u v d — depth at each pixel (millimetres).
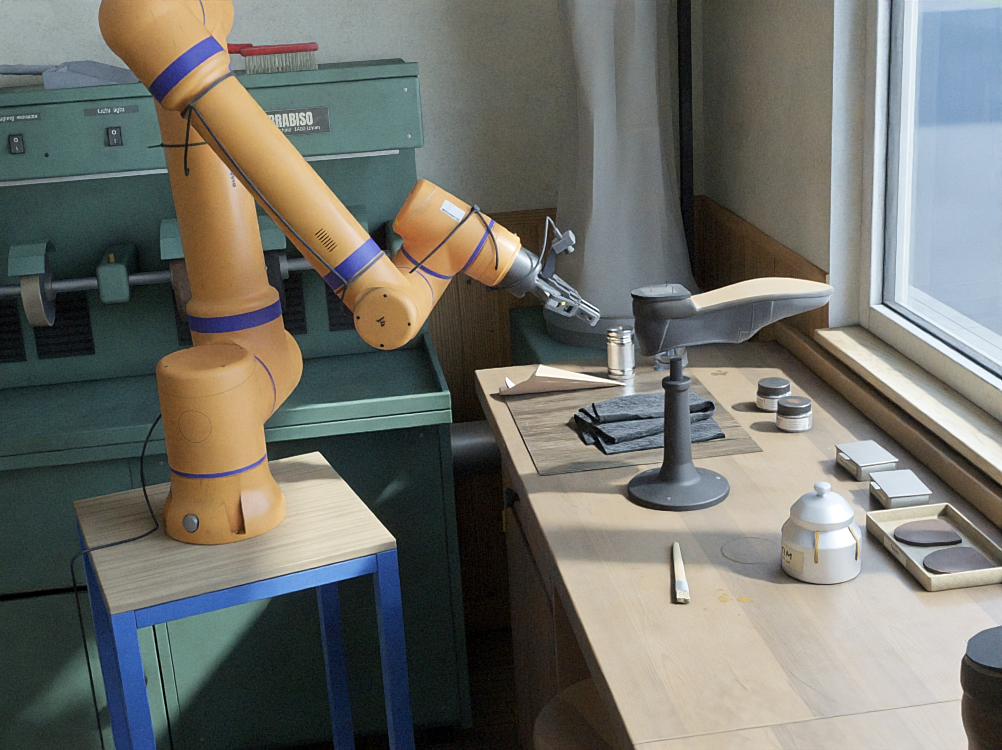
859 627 1627
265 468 2248
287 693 2909
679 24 3018
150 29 2011
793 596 1709
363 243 2109
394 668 2240
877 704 1470
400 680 2251
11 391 2979
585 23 2712
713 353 2651
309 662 2894
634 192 2806
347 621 2878
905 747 1394
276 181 2071
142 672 2067
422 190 2201
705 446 2193
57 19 2921
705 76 3140
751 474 2081
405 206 2197
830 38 2378
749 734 1432
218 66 2051
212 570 2110
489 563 3462
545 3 3059
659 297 1908
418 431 2771
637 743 1431
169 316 3000
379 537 2188
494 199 3178
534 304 3270
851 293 2513
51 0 2908
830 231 2470
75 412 2821
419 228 2204
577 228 2866
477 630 3507
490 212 3186
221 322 2281
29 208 2886
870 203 2418
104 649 2466
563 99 3131
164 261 2962
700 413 2250
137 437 2628
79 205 2899
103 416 2787
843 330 2501
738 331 1941
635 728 1454
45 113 2575
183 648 2842
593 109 2756
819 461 2113
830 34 2376
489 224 2227
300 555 2142
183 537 2207
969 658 974
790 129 2622
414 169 2979
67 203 2895
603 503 2011
